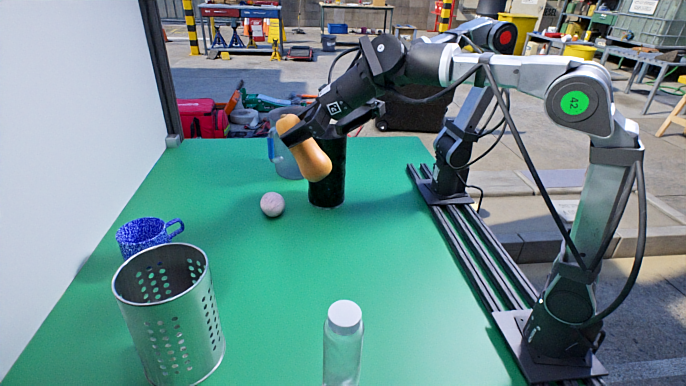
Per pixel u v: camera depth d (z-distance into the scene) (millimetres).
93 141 788
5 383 527
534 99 4852
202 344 516
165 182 1031
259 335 614
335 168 890
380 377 558
